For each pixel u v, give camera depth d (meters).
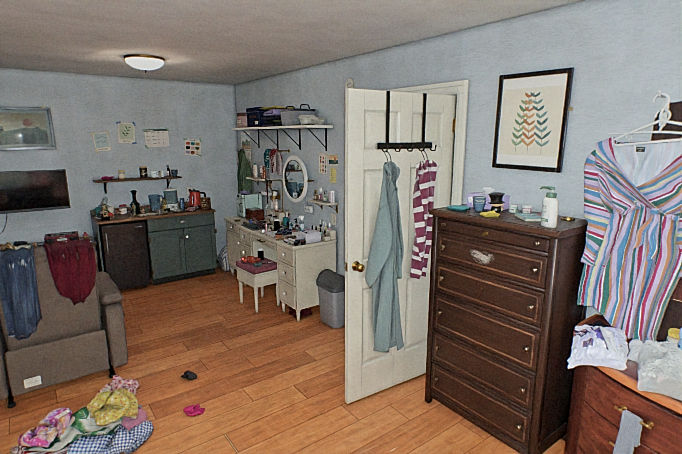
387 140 2.629
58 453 2.278
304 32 2.847
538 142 2.459
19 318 2.702
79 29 2.760
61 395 2.950
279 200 5.105
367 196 2.634
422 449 2.438
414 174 2.809
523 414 2.282
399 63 3.271
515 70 2.529
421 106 2.735
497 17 2.492
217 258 5.865
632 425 1.628
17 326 2.702
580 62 2.237
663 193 1.869
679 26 1.892
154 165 5.294
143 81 5.068
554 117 2.369
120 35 2.925
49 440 2.237
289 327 3.996
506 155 2.631
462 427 2.622
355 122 2.487
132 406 2.546
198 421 2.680
